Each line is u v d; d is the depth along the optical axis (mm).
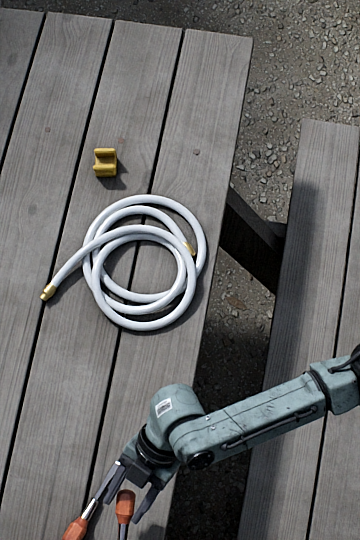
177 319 1444
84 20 1638
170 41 1618
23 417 1396
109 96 1582
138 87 1587
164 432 1106
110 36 1643
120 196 1517
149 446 1153
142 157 1540
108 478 1356
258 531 1621
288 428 1110
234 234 1774
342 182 1850
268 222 1865
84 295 1461
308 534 1628
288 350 1735
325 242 1807
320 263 1792
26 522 1341
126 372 1418
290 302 1767
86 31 1630
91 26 1633
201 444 1069
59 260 1482
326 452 1667
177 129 1558
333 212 1828
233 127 1556
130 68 1600
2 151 1552
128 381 1413
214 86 1585
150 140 1551
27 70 1609
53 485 1360
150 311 1427
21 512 1346
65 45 1621
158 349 1429
